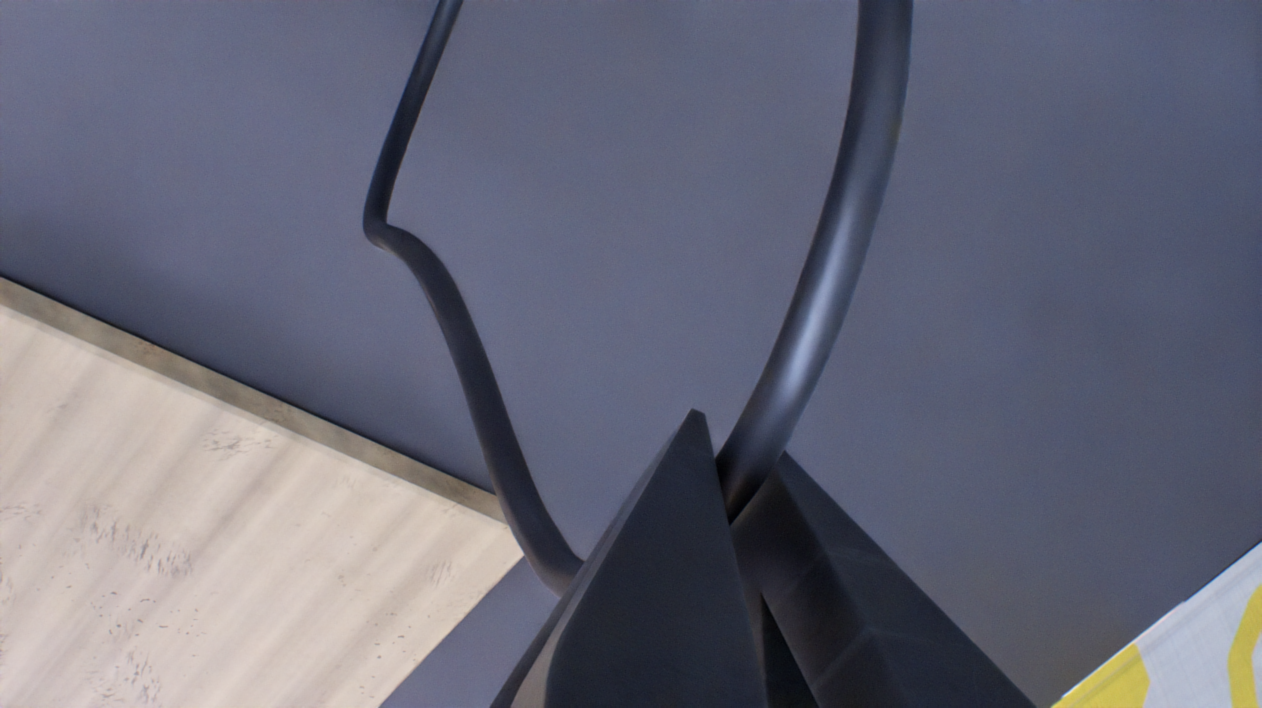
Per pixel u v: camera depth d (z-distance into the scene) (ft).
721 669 0.479
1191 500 2.000
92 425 1.717
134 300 1.686
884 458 1.913
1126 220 1.740
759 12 1.556
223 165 1.602
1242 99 1.663
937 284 1.768
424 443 1.835
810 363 0.579
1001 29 1.590
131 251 1.651
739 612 0.511
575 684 0.440
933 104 1.634
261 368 1.753
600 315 1.752
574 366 1.790
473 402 0.882
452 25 1.463
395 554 1.867
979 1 1.570
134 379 1.686
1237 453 1.960
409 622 1.935
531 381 1.797
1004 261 1.758
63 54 1.517
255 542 1.836
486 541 1.868
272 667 1.959
